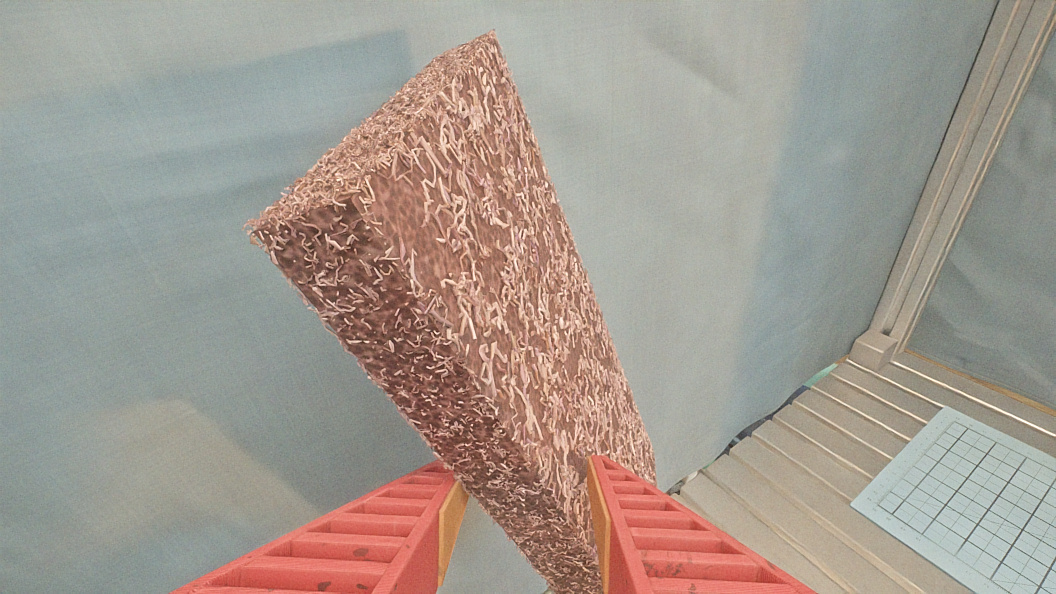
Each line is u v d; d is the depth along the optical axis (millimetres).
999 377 582
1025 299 533
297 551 85
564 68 220
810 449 533
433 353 87
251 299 184
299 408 216
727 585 74
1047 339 533
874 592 407
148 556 201
